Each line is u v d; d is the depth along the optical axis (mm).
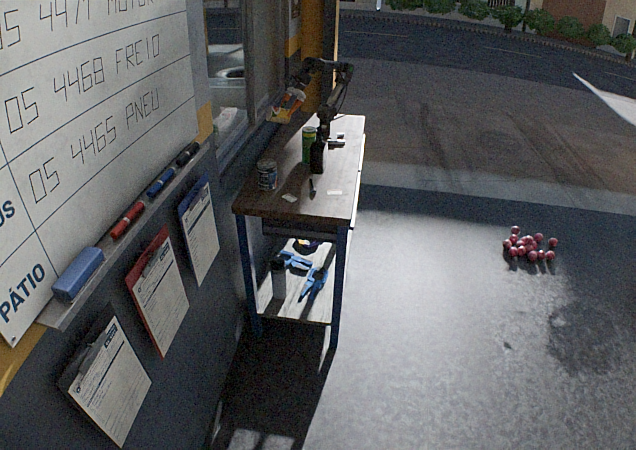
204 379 1441
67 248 635
